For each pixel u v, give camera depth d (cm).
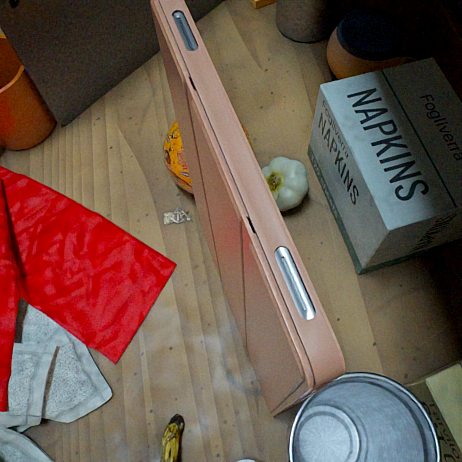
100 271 41.3
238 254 18.9
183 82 17.7
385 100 36.0
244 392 37.1
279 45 51.7
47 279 40.6
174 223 43.2
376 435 32.1
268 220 14.9
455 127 34.9
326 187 42.7
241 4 54.5
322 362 13.2
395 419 28.1
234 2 54.7
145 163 45.9
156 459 35.2
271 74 50.1
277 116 47.8
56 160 46.4
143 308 39.8
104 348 38.5
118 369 38.0
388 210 32.2
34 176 45.7
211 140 16.1
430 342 38.2
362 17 47.1
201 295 40.4
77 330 38.7
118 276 41.0
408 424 26.5
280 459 35.0
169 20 18.6
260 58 51.0
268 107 48.3
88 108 48.9
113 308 39.9
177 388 37.3
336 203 41.1
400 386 24.9
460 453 27.5
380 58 43.6
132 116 48.3
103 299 40.2
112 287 40.6
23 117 43.0
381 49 49.3
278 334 15.2
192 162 26.4
